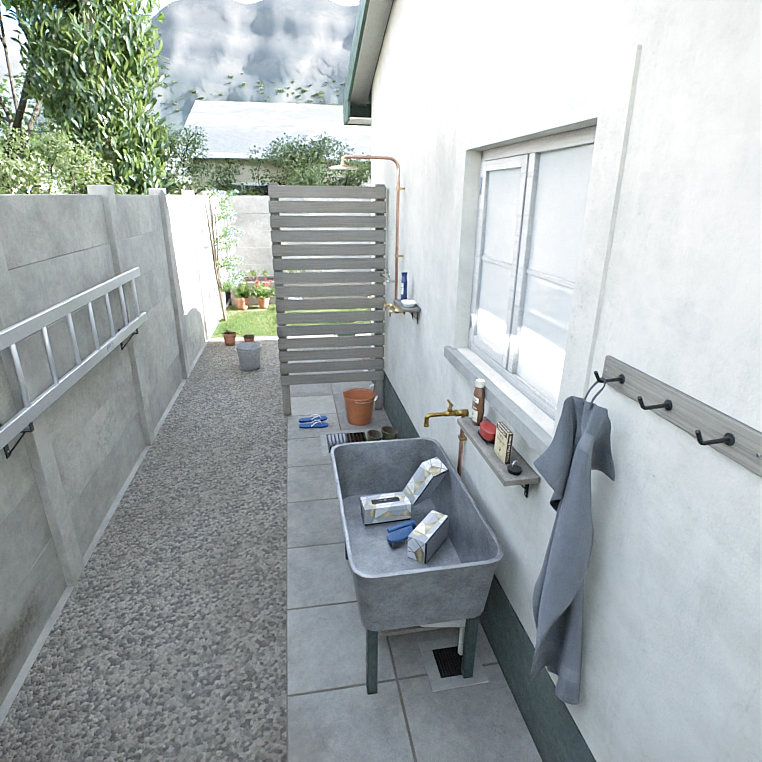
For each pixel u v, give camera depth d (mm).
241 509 3084
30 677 1960
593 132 1343
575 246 1503
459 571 1715
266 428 4167
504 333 2033
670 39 971
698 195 933
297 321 4106
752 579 858
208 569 2580
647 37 1034
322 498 3211
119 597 2382
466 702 1906
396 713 1861
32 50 8528
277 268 3925
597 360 1291
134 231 3829
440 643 2161
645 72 1049
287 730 1794
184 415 4389
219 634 2193
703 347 945
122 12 8580
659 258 1047
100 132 8757
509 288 1961
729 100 849
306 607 2352
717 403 919
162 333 4502
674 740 1063
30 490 2162
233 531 2880
